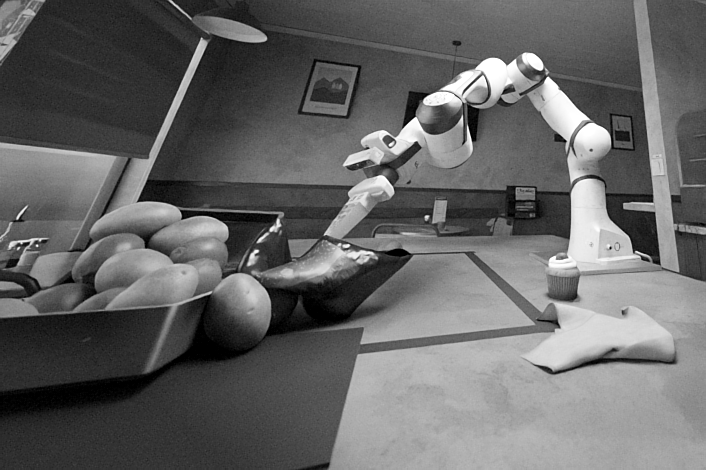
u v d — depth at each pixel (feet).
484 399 1.074
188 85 7.853
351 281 1.656
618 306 1.996
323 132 9.487
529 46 10.806
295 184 8.816
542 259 3.175
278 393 1.054
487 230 10.275
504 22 9.310
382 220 9.306
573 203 3.372
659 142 5.997
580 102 13.239
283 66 9.665
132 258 1.364
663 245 5.517
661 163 5.828
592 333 1.487
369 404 1.033
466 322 1.690
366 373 1.203
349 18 9.340
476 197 10.482
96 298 1.195
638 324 1.607
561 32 9.817
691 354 1.419
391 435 0.906
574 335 1.474
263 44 9.660
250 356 1.274
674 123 6.165
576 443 0.897
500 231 9.483
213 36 8.539
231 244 1.855
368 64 10.602
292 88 9.563
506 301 2.027
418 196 9.860
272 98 9.293
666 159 5.805
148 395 1.026
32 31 4.562
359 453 0.842
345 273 1.655
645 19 6.964
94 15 5.398
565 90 13.158
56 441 0.837
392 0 8.375
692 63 6.934
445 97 2.296
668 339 1.396
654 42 6.706
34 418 0.914
